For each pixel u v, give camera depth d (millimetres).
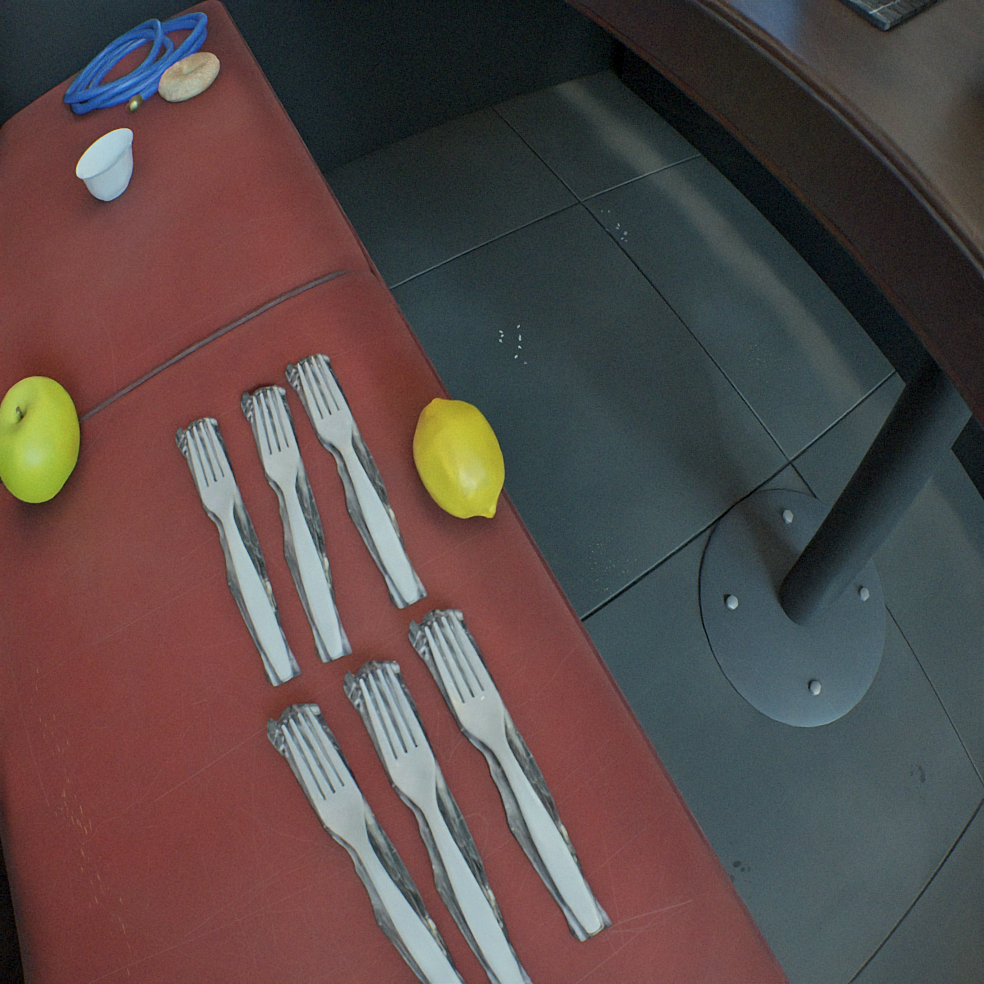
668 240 1238
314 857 331
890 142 174
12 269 566
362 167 1339
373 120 1310
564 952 309
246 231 563
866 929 661
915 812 732
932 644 852
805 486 985
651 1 243
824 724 809
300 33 1079
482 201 1282
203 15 775
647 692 840
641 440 1022
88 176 588
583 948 310
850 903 684
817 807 755
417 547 423
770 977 301
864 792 757
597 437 1023
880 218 189
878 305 1089
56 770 338
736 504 966
